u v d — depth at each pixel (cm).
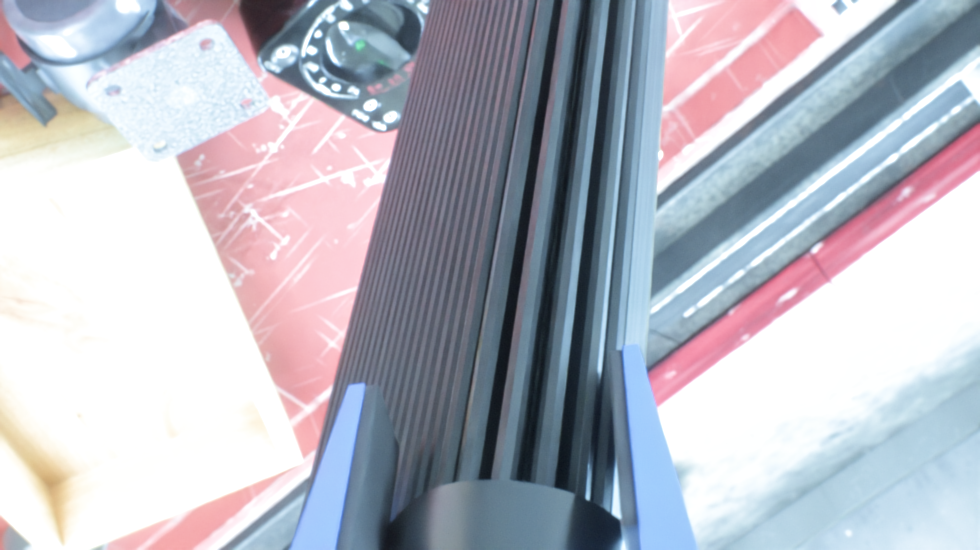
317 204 62.7
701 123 67.4
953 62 211.1
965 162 244.2
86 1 41.9
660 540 13.1
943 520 397.4
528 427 16.0
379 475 15.8
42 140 47.1
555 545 14.0
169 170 48.4
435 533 14.4
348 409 16.1
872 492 407.4
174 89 42.2
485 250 17.9
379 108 53.8
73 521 70.1
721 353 264.2
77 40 41.9
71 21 41.6
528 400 15.9
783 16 66.1
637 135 19.5
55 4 42.2
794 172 223.0
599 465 15.7
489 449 15.5
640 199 20.0
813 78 211.5
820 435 376.2
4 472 62.9
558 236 17.9
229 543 263.3
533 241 17.2
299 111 56.7
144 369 65.8
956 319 344.0
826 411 360.5
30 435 66.3
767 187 225.3
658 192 224.2
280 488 79.7
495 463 15.0
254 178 59.1
